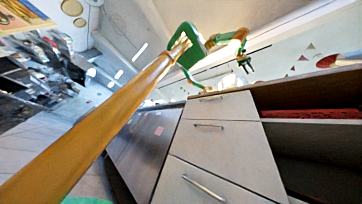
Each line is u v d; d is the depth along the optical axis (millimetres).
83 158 134
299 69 1946
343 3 877
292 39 1601
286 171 545
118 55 3165
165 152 466
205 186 287
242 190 238
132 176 480
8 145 618
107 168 816
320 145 352
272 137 424
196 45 574
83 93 5580
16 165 478
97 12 2232
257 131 310
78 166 129
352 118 287
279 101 459
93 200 246
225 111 441
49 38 1788
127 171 529
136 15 2064
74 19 1984
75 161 127
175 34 564
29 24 947
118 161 657
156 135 614
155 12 1803
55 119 2435
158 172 409
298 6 1303
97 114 160
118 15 2188
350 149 313
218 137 372
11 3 878
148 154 528
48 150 119
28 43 1673
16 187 96
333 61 1423
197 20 1795
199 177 312
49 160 114
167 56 363
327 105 396
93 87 6019
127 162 589
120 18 2232
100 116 161
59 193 114
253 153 276
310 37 1515
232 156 301
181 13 1782
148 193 368
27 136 853
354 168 426
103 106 172
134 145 685
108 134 164
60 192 115
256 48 1337
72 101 5159
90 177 605
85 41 2803
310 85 349
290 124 302
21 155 568
